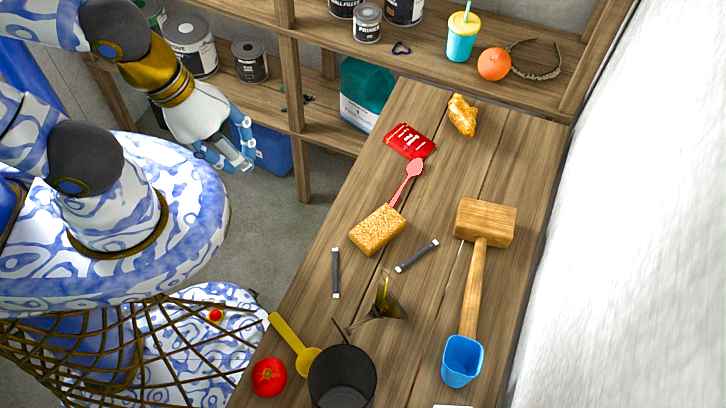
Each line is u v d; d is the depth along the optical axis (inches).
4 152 31.43
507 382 42.55
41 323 47.32
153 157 43.57
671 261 18.47
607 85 45.58
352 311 44.08
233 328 66.24
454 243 47.82
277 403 40.20
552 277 38.42
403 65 58.79
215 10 62.83
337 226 48.25
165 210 40.80
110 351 50.87
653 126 26.76
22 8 25.28
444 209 49.68
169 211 40.91
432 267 46.49
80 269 38.30
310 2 63.54
